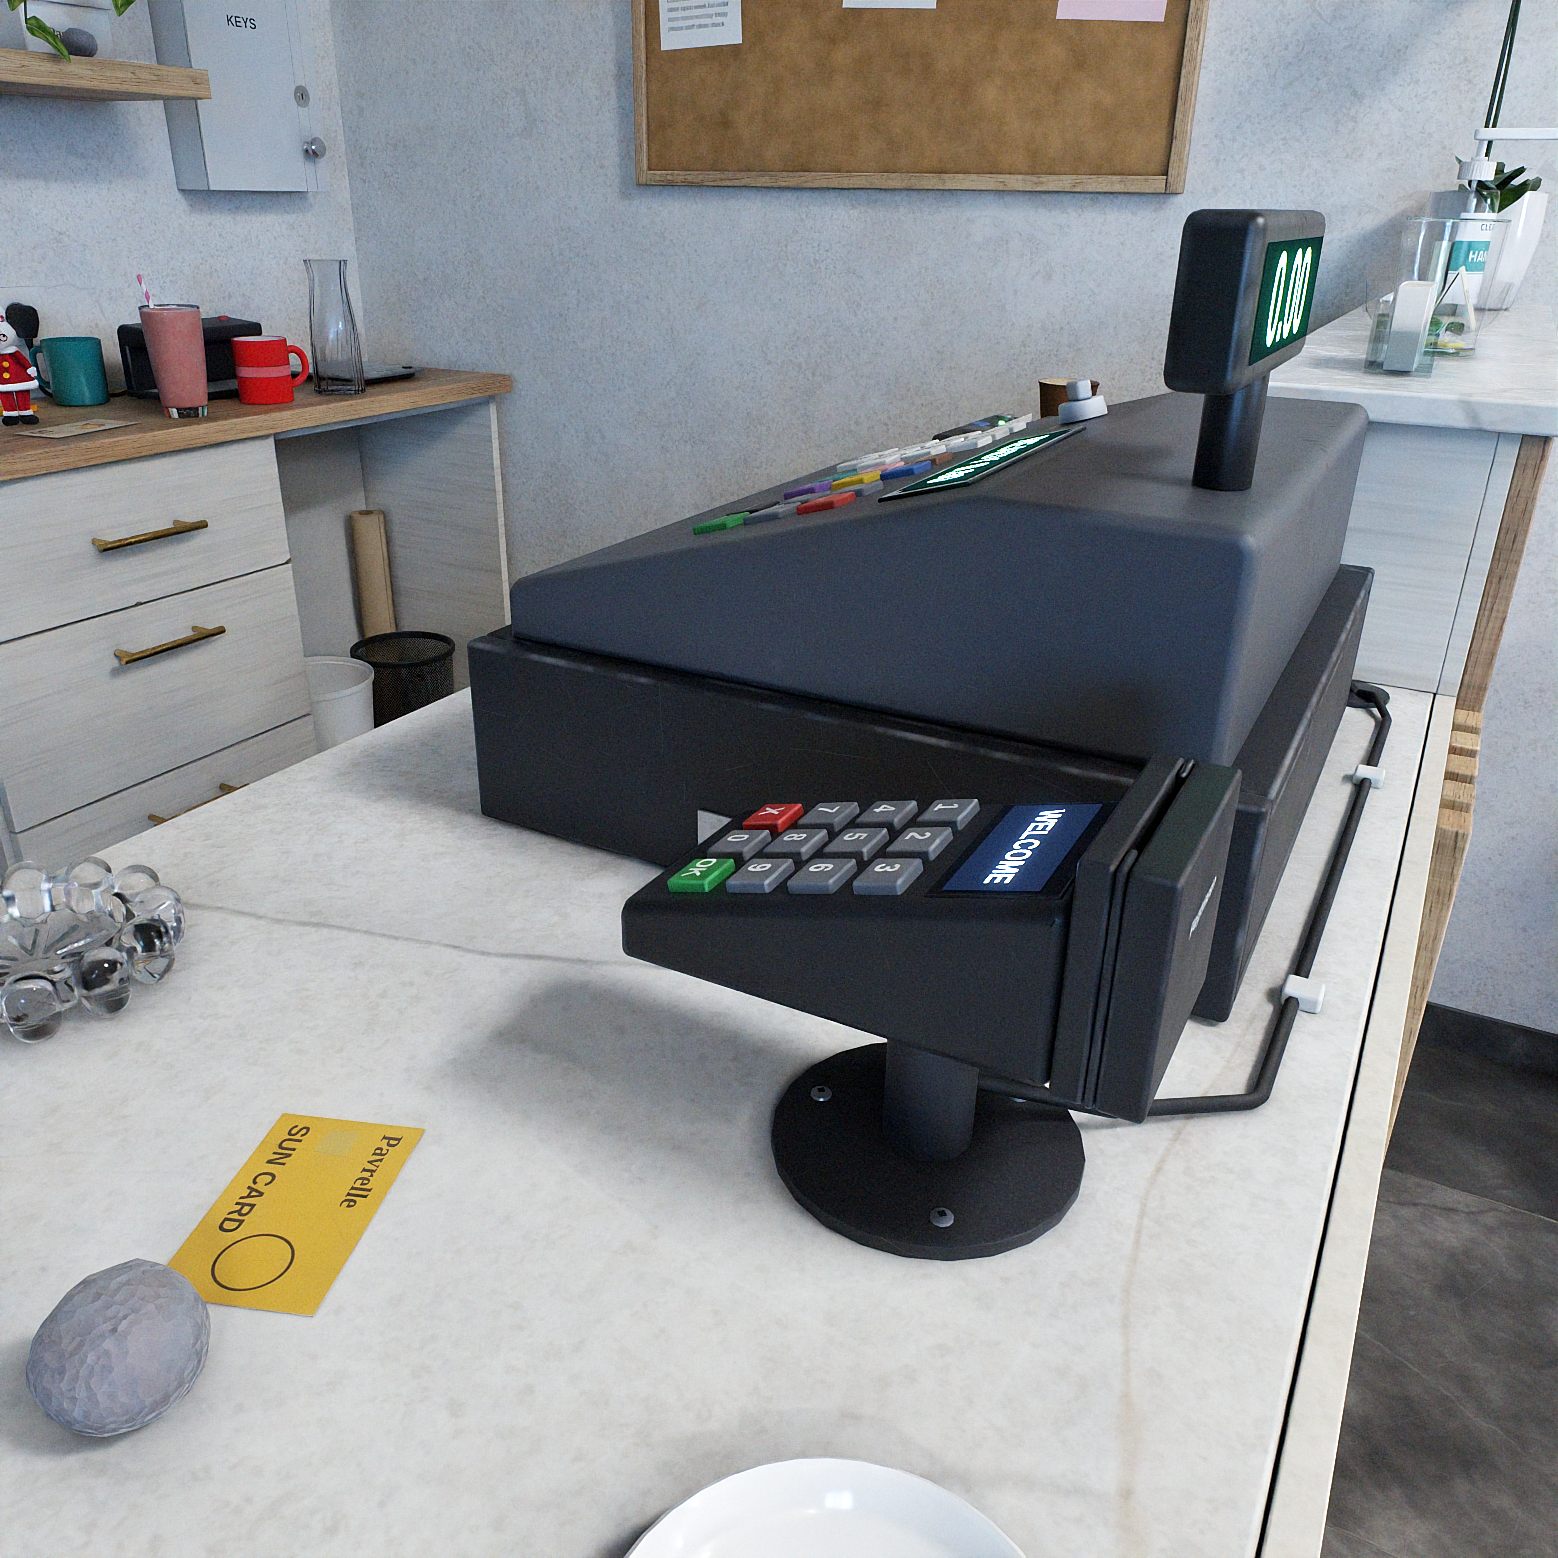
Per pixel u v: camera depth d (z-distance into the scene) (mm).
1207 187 1773
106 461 1701
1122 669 503
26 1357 368
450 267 2416
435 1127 462
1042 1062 370
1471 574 857
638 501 2403
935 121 1898
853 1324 384
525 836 672
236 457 1902
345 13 2327
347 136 2421
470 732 800
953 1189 429
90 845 1823
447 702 846
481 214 2342
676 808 621
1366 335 1183
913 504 532
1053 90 1808
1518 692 1814
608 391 2349
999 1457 345
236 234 2268
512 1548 319
